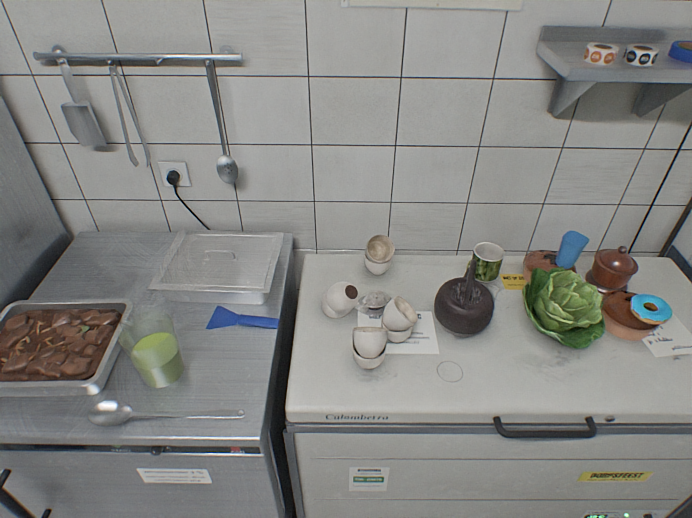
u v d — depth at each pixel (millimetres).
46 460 1060
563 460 1208
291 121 1296
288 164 1384
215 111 1213
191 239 1364
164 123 1300
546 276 1260
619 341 1207
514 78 1218
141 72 1208
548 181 1420
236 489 1154
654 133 1315
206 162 1381
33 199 1324
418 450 1172
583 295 1162
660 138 1325
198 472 1092
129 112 1279
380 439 1136
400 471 1249
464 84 1227
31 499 1204
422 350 1178
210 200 1471
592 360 1158
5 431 956
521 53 1175
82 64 1194
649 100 1212
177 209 1492
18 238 1264
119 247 1439
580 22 1126
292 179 1418
